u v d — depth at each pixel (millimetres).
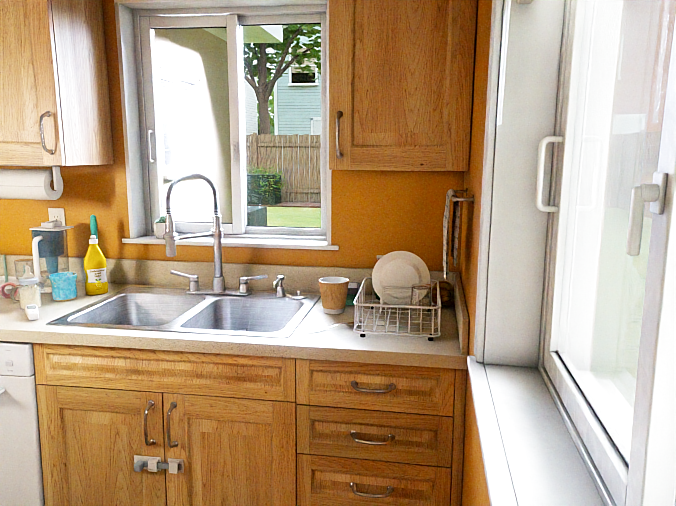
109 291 2230
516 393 988
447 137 1761
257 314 2129
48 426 1841
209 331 1737
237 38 2242
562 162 975
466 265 1766
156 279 2333
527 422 884
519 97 1027
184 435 1768
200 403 1741
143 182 2398
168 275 2321
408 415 1639
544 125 1028
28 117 1977
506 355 1110
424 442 1647
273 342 1647
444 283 2010
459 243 2129
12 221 2414
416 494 1678
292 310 2105
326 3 2147
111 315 2107
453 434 1629
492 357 1115
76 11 2041
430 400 1622
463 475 1624
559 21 996
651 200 551
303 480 1729
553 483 725
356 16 1752
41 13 1904
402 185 2127
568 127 961
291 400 1691
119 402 1786
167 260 2332
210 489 1787
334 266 2223
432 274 2146
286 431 1710
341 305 1933
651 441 571
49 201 2372
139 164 2363
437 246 2145
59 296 2076
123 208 2324
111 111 2262
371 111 1786
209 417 1744
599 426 754
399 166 1800
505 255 1078
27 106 1971
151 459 1792
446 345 1631
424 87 1748
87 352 1774
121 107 2253
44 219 2389
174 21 2266
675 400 561
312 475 1724
